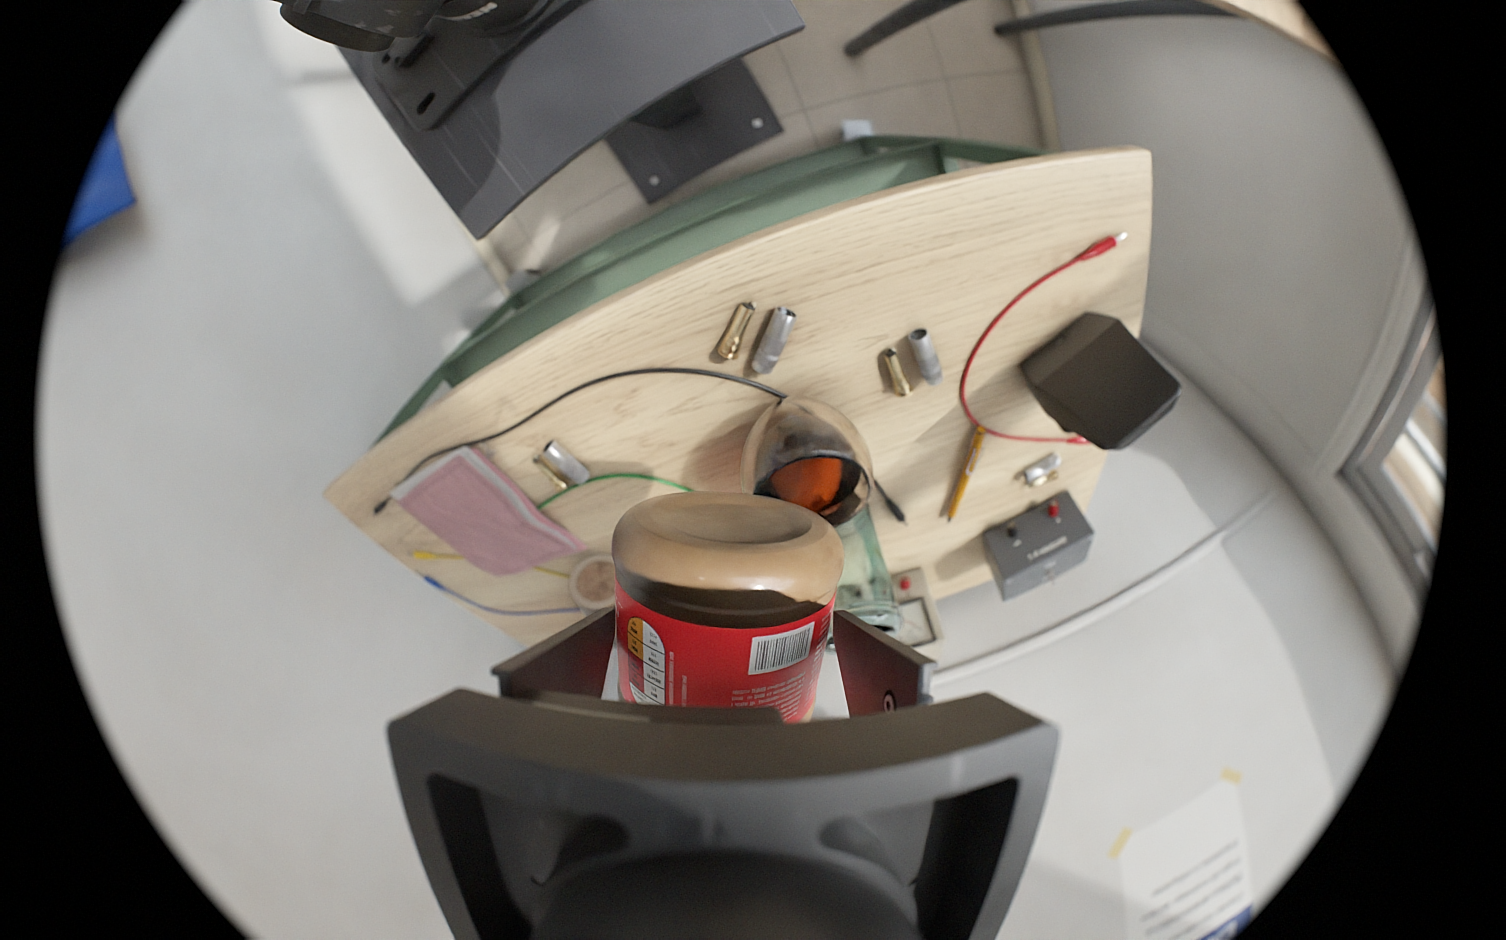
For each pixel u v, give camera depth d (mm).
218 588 194
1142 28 251
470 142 161
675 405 306
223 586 202
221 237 226
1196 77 217
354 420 485
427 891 220
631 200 917
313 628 313
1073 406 224
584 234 963
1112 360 211
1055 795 291
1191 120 290
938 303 257
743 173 889
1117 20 289
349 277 498
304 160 362
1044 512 405
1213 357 486
